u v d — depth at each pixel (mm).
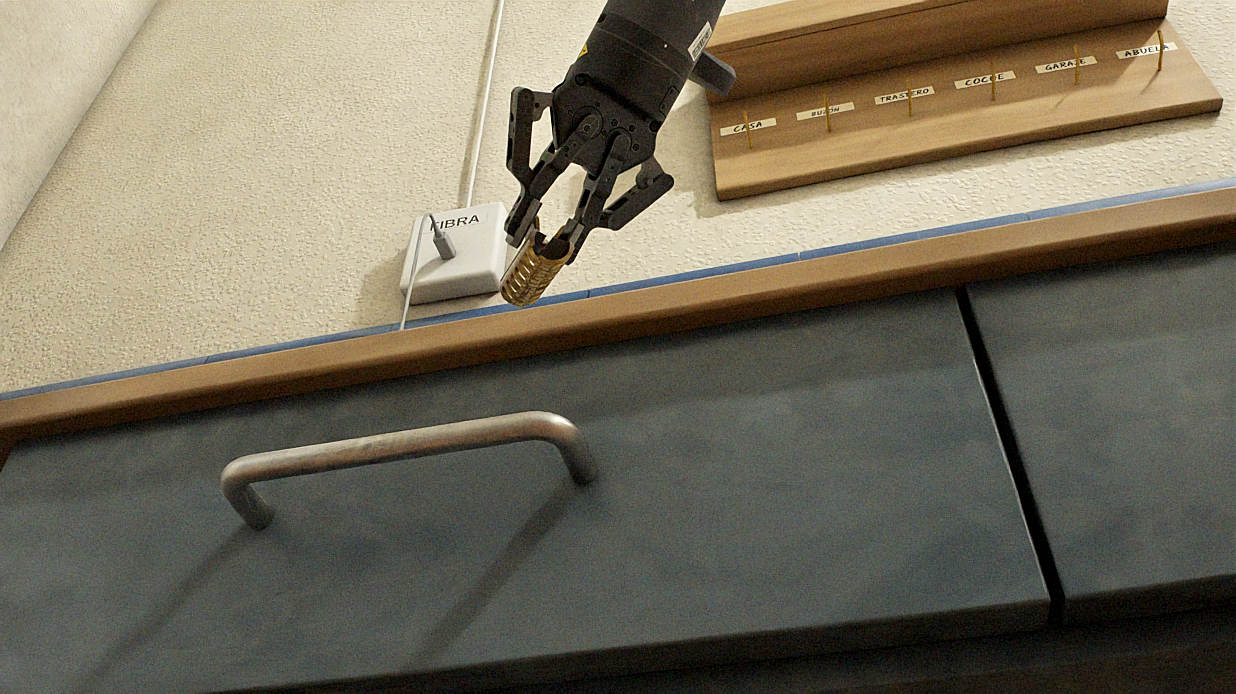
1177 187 865
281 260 1116
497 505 364
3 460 465
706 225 987
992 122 964
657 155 1082
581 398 389
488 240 1005
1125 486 311
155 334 1081
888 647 315
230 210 1210
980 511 317
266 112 1352
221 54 1508
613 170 714
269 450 411
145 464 423
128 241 1219
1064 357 349
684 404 375
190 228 1204
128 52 1604
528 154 697
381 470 389
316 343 997
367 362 417
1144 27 1008
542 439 343
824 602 309
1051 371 346
